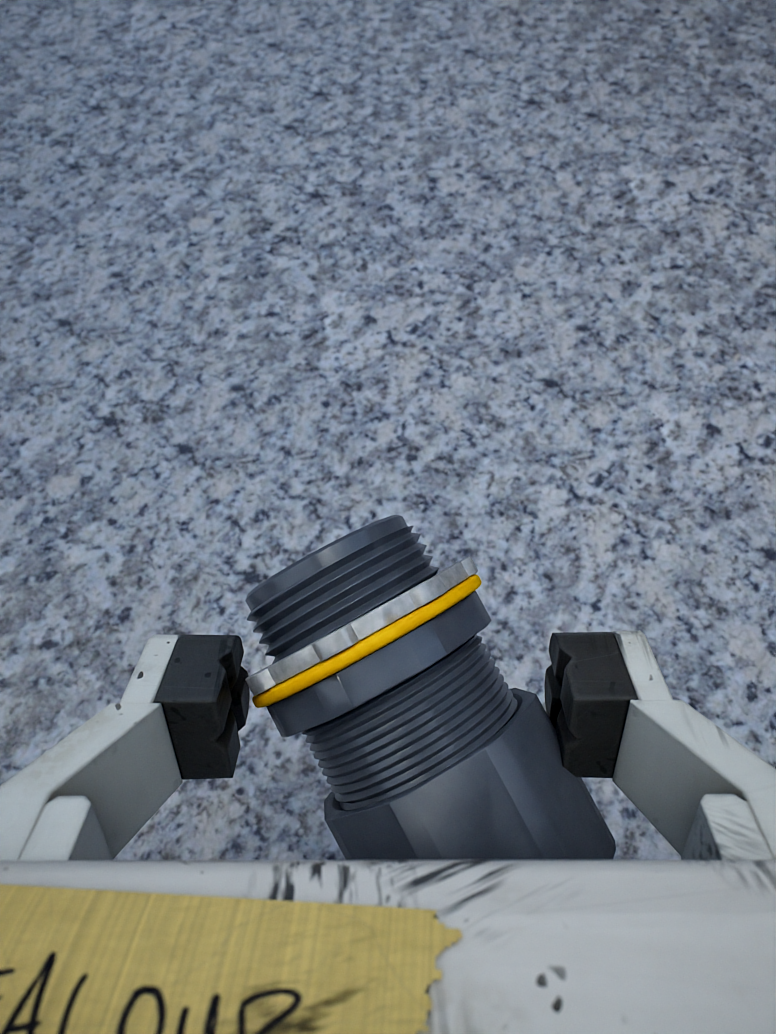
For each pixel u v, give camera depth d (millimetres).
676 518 274
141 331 333
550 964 66
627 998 63
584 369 314
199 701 106
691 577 261
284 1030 61
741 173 383
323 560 110
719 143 397
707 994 63
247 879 74
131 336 331
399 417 303
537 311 333
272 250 360
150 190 388
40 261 360
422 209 374
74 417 307
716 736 98
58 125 423
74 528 278
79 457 296
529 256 353
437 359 319
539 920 69
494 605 257
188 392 313
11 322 338
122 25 483
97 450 298
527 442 294
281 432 300
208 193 385
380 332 329
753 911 69
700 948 67
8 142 415
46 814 89
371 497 282
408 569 113
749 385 307
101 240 367
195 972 65
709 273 344
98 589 265
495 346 323
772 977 64
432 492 283
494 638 251
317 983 64
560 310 333
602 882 73
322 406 307
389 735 107
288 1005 63
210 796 226
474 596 118
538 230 363
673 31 461
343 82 439
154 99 435
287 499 283
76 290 349
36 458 296
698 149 395
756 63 439
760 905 70
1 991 64
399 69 445
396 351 323
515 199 376
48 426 305
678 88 427
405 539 116
